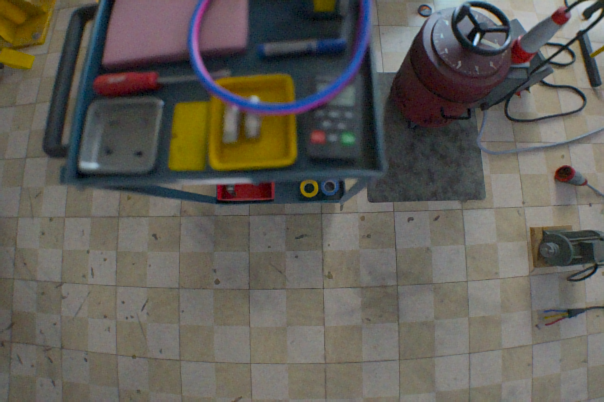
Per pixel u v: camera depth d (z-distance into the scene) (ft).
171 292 2.723
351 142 0.886
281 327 2.674
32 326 2.646
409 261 2.770
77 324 2.659
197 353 2.630
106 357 2.610
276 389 2.578
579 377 2.552
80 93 0.910
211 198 2.217
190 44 0.926
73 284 2.726
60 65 0.952
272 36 1.040
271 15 1.056
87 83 0.938
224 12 0.994
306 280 2.745
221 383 2.585
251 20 1.053
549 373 2.569
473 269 2.753
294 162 0.962
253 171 0.958
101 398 2.538
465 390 2.562
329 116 0.900
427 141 2.934
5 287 2.710
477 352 2.622
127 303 2.702
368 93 1.002
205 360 2.620
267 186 2.435
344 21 1.050
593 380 2.543
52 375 2.565
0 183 2.905
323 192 2.380
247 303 2.710
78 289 2.719
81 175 0.936
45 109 3.051
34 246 2.788
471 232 2.811
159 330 2.662
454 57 1.905
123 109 0.979
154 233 2.816
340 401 2.559
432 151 2.917
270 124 0.975
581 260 2.288
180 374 2.594
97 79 0.911
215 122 0.921
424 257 2.775
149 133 0.973
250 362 2.620
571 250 2.270
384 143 2.931
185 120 0.984
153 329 2.663
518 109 3.024
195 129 0.978
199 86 1.009
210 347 2.641
